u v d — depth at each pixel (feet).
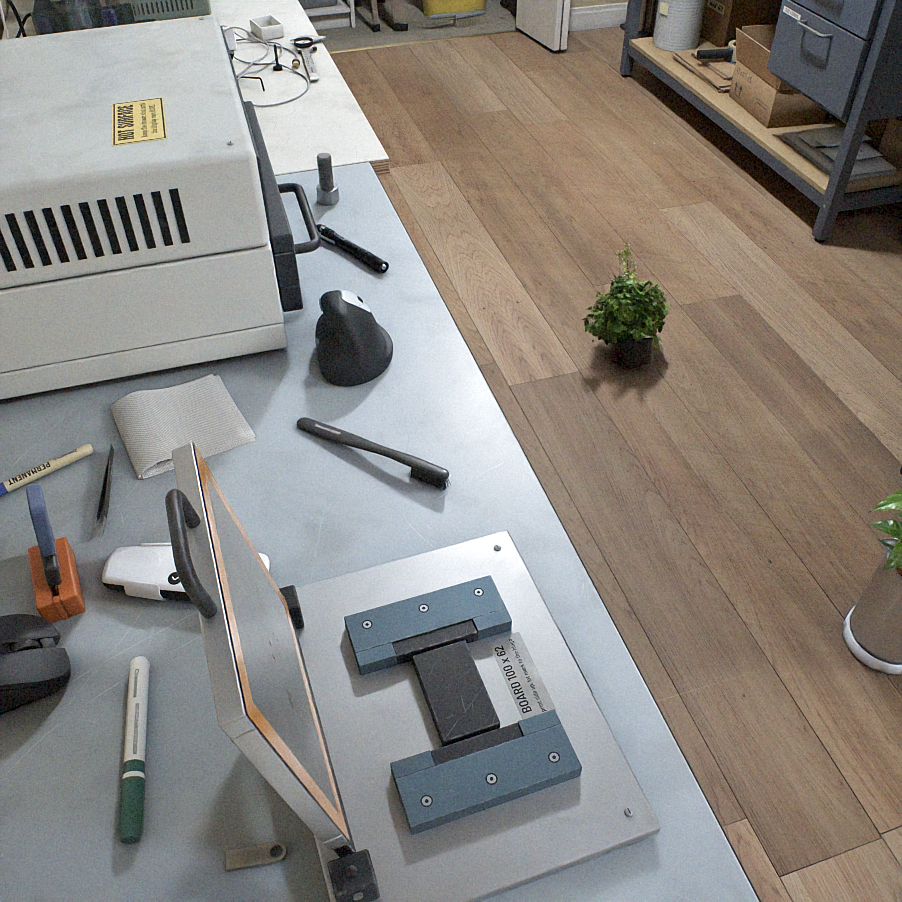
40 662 2.051
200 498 1.528
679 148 10.021
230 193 2.547
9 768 1.946
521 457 2.663
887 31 7.038
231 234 2.638
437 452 2.680
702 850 1.813
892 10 6.917
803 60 7.996
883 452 6.388
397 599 2.226
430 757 1.871
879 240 8.554
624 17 12.978
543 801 1.844
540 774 1.842
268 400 2.859
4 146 2.524
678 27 10.648
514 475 2.608
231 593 1.446
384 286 3.334
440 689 1.996
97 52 3.073
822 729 4.800
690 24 10.625
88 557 2.388
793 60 8.130
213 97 2.759
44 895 1.748
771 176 9.522
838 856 4.298
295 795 1.445
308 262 3.460
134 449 2.648
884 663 5.001
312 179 3.968
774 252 8.384
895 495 4.183
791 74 8.204
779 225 8.755
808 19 7.801
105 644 2.186
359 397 2.868
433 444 2.706
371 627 2.112
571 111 10.761
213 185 2.515
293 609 2.097
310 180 3.961
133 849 1.818
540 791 1.860
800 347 7.302
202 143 2.515
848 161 7.881
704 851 1.811
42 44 3.147
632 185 9.361
